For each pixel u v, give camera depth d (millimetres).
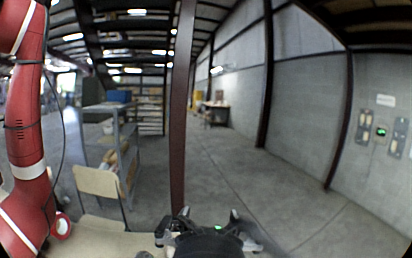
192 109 11855
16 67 74
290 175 2345
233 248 94
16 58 69
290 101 2930
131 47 1696
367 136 1179
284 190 1896
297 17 2438
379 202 727
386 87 813
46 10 79
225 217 1413
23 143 105
